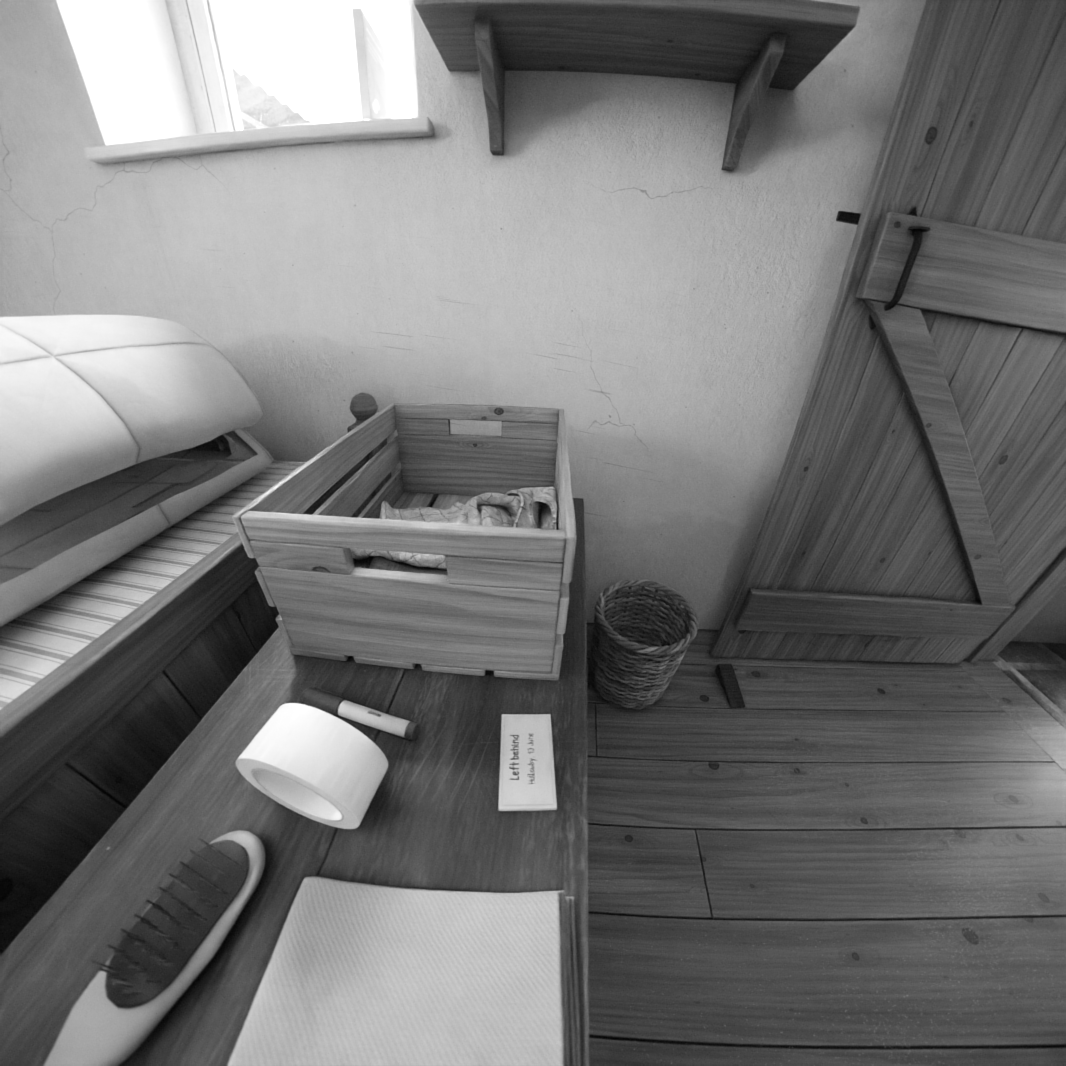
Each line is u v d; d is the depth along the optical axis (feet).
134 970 0.592
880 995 1.456
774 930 1.693
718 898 1.828
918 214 1.632
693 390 2.603
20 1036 0.535
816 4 1.224
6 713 0.799
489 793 1.037
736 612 3.090
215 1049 0.559
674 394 2.632
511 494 2.110
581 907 0.803
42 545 1.511
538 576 1.154
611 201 2.064
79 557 1.359
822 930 1.681
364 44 1.836
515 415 2.314
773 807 2.248
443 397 2.779
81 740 0.935
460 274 2.341
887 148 1.520
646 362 2.540
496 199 2.104
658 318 2.387
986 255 1.624
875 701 2.949
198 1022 0.584
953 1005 1.407
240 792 0.960
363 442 1.927
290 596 1.243
